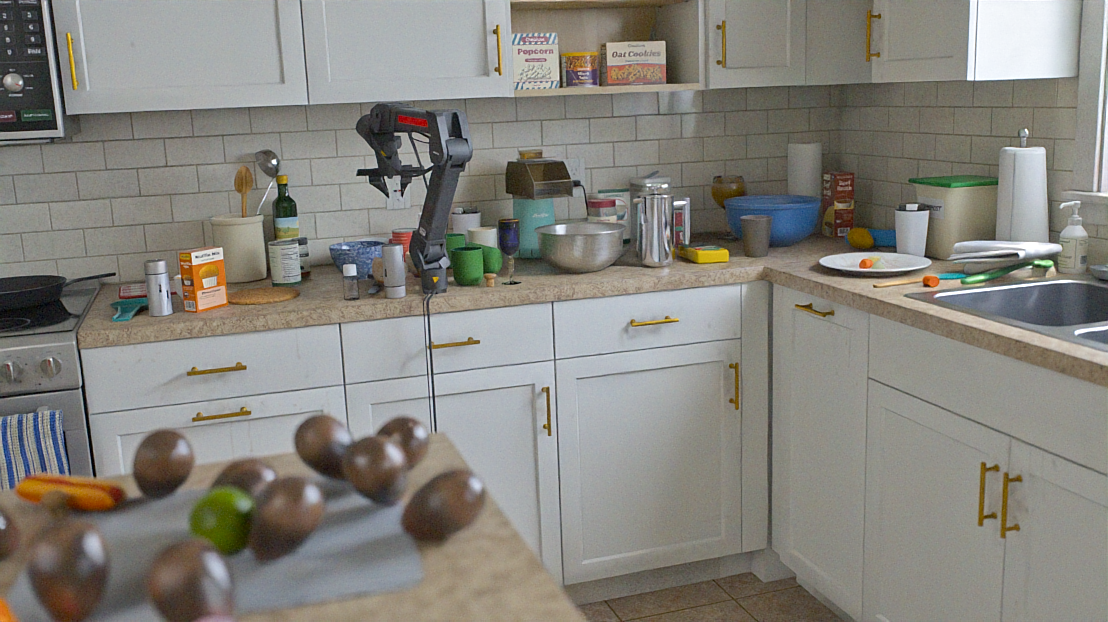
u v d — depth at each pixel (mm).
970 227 2729
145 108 2536
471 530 1169
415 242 2560
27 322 2394
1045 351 1854
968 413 2079
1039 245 2428
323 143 2990
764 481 2917
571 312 2647
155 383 2366
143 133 2839
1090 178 2513
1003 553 2023
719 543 2908
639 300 2699
